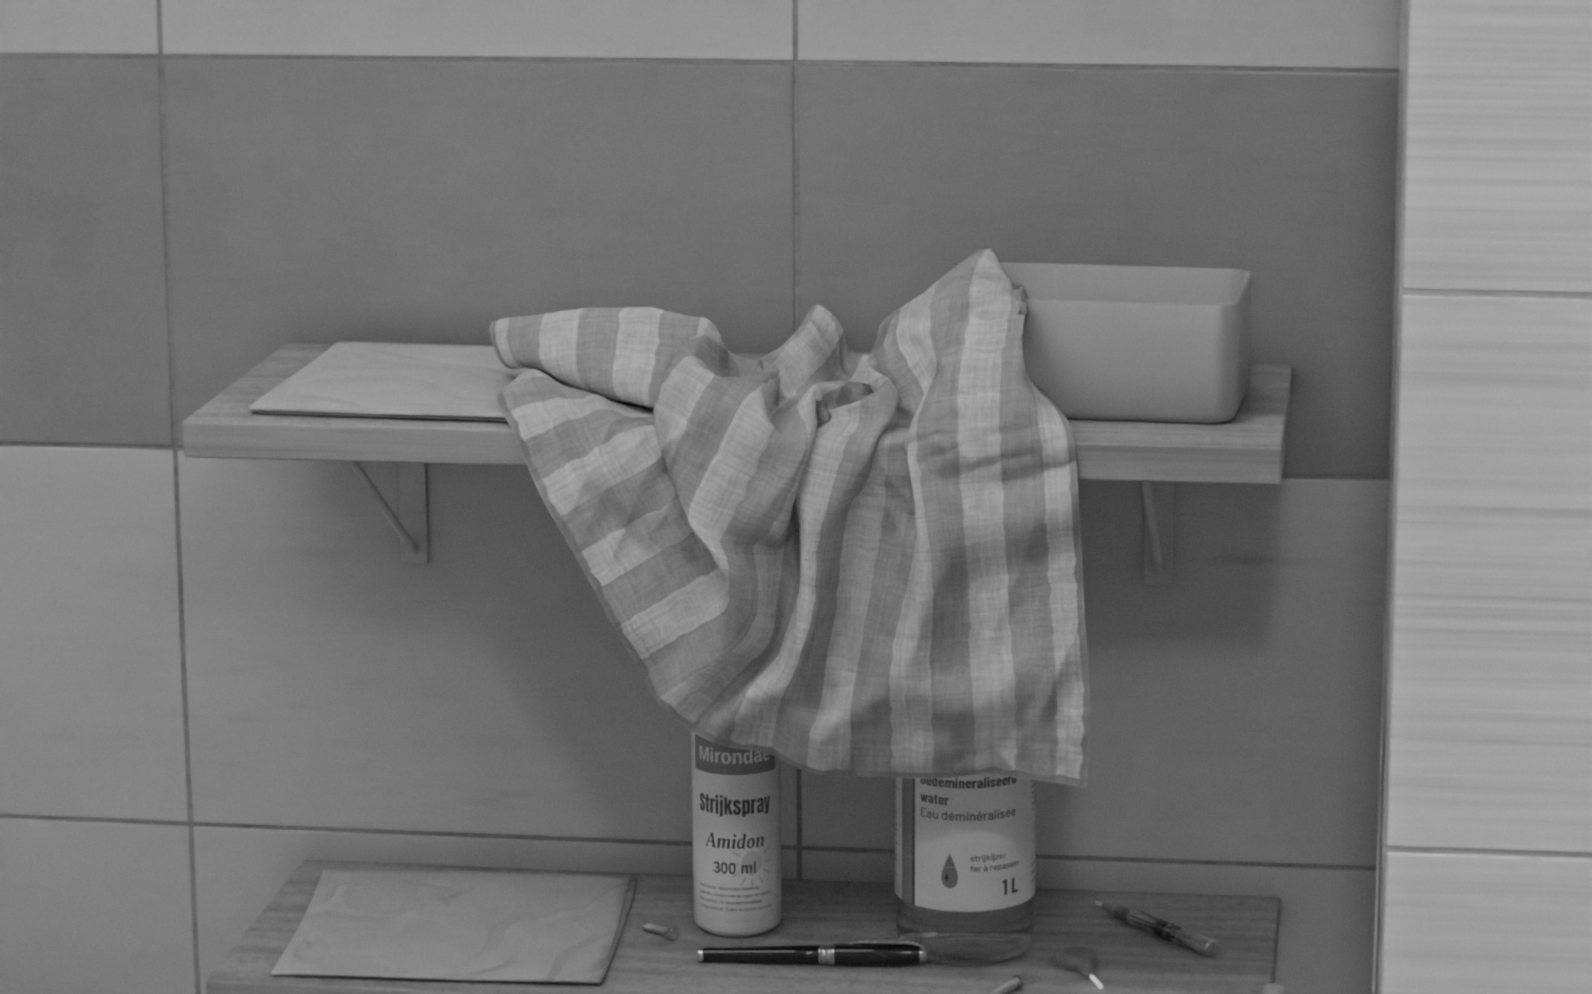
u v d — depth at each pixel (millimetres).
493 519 2683
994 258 2501
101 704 2749
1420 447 1834
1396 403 1833
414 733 2724
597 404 2432
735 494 2384
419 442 2429
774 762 2580
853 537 2411
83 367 2697
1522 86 1793
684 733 2699
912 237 2605
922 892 2537
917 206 2600
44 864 2780
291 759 2739
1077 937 2595
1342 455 2600
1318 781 2649
